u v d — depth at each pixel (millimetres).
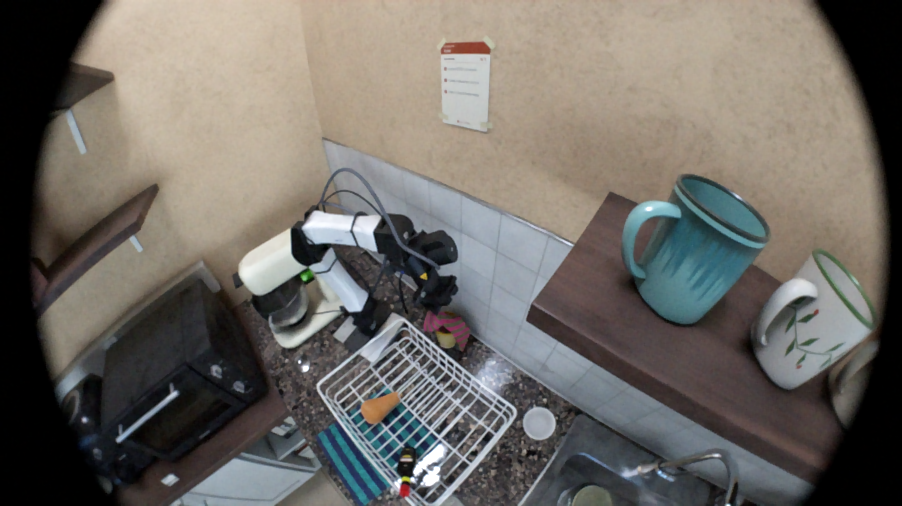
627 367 142
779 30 76
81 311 276
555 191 380
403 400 647
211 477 422
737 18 104
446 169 523
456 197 534
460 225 573
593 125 287
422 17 351
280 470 693
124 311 436
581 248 225
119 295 415
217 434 466
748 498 245
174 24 296
